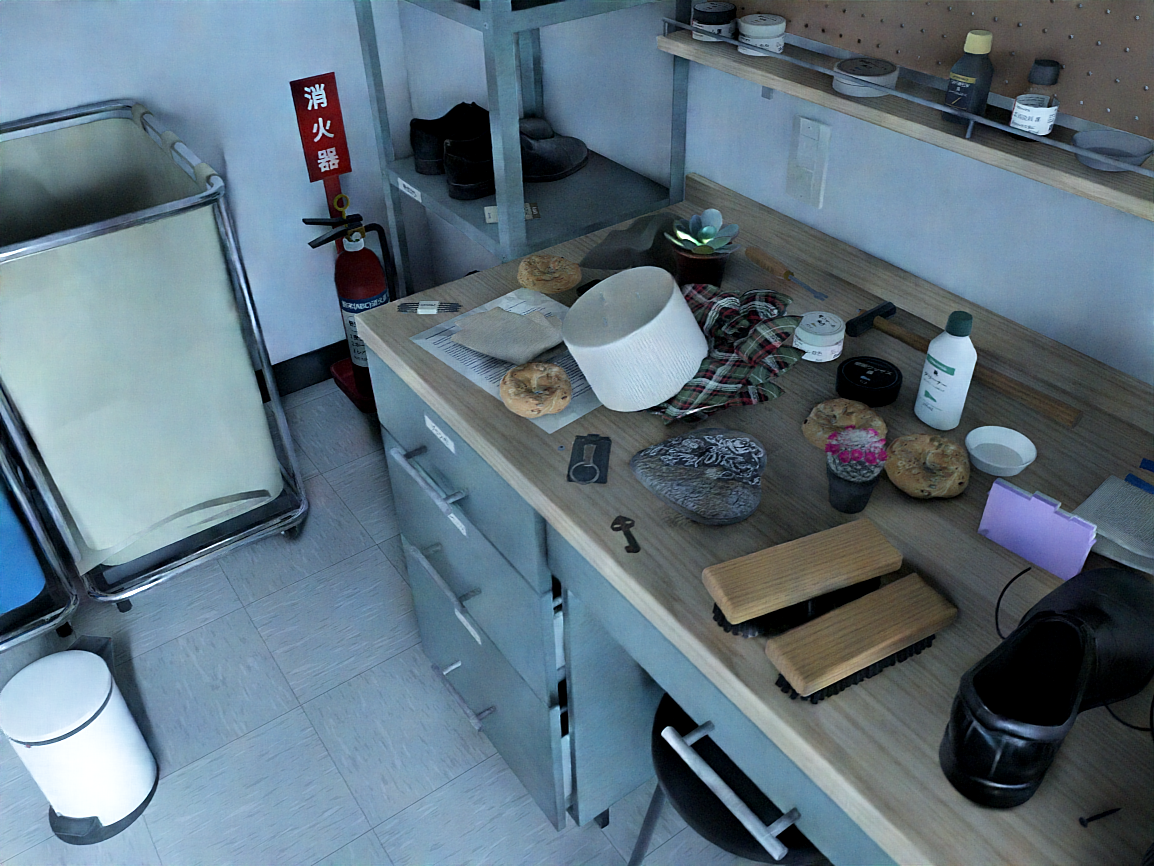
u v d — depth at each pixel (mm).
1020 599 907
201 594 2071
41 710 1503
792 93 1237
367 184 2496
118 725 1580
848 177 1366
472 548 1326
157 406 1783
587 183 1707
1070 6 1005
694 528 997
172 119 2141
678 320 1087
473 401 1189
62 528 1816
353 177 2464
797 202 1467
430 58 2277
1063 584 872
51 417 1678
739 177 1552
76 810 1598
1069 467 1056
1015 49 1071
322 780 1705
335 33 2257
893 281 1327
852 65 1194
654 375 1094
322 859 1588
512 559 1210
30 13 1892
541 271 1387
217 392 1841
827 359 1225
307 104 2269
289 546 2181
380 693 1850
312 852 1598
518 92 2010
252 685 1874
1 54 1897
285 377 2629
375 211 2549
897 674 843
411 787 1688
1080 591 847
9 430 1669
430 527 1456
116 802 1622
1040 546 928
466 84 2181
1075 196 1102
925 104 1087
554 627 1271
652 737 1245
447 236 2581
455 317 1347
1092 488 1028
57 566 1855
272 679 1885
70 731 1493
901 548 965
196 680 1888
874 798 750
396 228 1862
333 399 2636
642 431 1130
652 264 1428
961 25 1114
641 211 1627
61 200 2046
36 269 1539
